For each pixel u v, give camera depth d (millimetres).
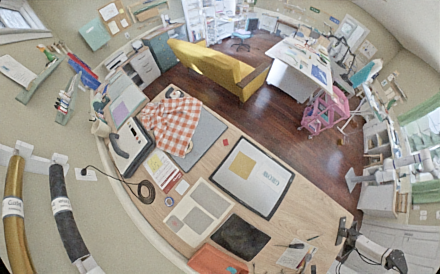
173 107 589
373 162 1004
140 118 564
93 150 370
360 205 772
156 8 1096
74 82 337
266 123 1557
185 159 463
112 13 627
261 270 238
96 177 281
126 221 260
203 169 457
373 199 582
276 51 991
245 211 380
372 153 1071
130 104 604
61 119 198
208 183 432
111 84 748
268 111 1646
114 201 289
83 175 213
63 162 121
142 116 545
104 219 180
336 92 933
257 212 370
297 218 346
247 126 1534
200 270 227
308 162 1297
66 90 285
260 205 382
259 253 286
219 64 883
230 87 1207
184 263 238
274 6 2518
